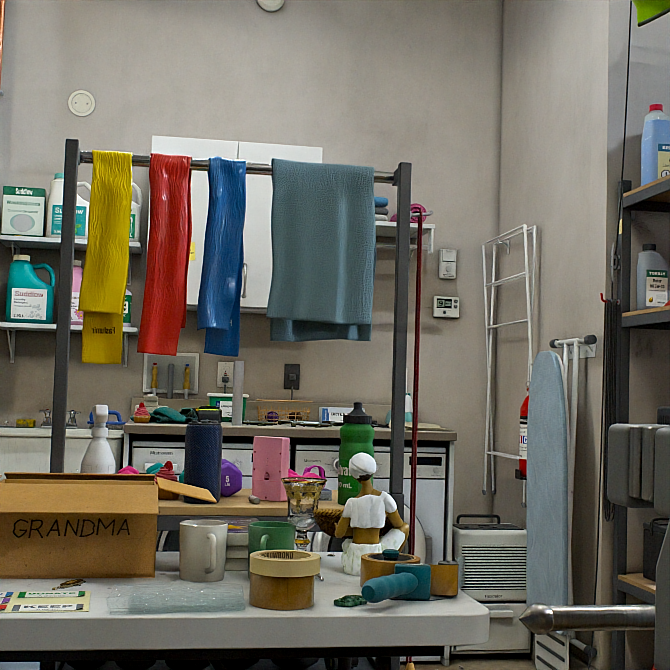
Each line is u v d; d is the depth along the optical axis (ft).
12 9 14.310
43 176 14.256
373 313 14.983
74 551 5.273
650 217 11.660
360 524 5.618
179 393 14.420
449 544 12.784
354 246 6.909
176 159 6.730
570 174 12.665
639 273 11.160
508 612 12.900
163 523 6.388
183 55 14.702
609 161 11.609
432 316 15.139
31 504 5.004
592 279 11.875
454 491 15.047
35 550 5.233
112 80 14.502
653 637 11.378
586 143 12.206
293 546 5.368
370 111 15.150
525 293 14.107
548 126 13.484
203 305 6.671
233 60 14.828
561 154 12.988
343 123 15.066
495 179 15.436
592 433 11.698
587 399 11.878
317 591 5.118
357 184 6.926
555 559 11.484
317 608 4.714
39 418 14.062
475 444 15.145
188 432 6.627
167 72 14.647
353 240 6.915
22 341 14.080
